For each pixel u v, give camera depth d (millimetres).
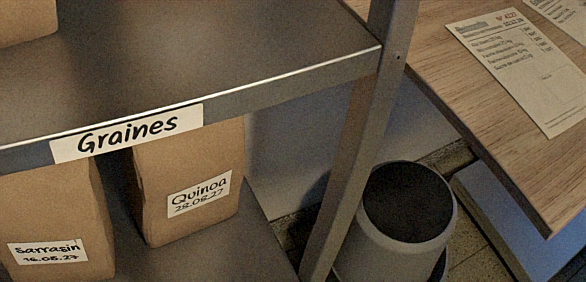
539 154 359
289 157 1202
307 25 409
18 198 573
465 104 433
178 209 669
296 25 411
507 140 384
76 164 568
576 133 363
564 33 489
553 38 486
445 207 919
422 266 893
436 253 881
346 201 498
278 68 370
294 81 370
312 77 373
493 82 449
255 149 1146
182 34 418
